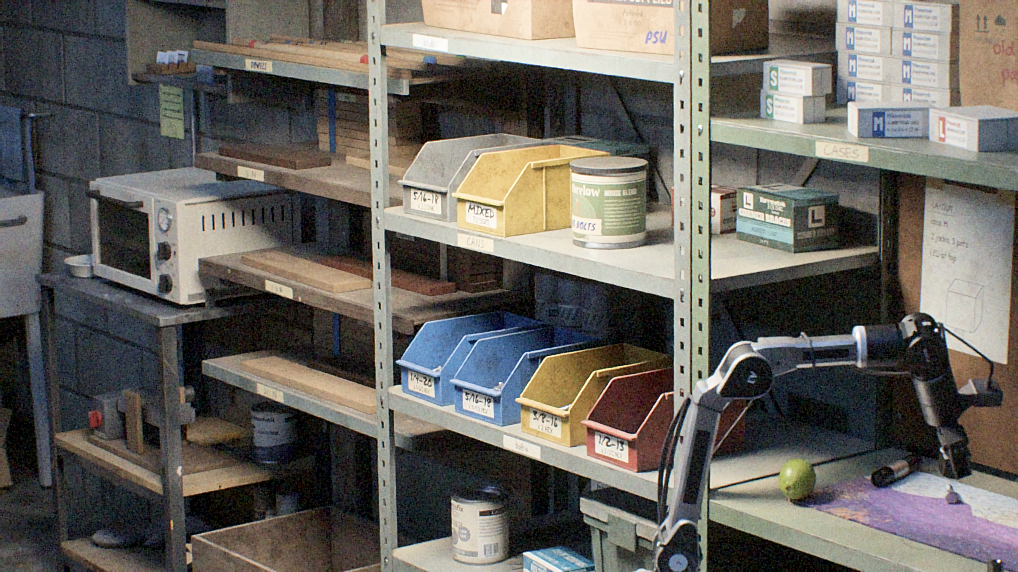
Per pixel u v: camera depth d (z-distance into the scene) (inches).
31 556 245.75
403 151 198.53
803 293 167.24
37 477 275.23
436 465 207.95
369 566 200.01
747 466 157.03
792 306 168.34
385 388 178.44
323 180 190.86
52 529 255.11
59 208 263.65
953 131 132.88
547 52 157.39
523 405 165.98
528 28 161.74
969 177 128.20
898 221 157.64
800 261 154.88
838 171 162.81
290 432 221.40
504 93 187.64
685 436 134.17
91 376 262.29
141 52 227.61
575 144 177.63
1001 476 153.79
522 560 179.32
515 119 189.26
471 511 177.44
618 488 164.55
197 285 211.73
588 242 160.17
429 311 185.30
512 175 171.14
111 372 258.02
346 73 185.14
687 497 133.64
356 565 215.11
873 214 160.56
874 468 155.92
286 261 202.28
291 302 216.69
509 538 184.77
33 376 267.40
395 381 198.62
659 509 137.78
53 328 230.95
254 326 231.32
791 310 168.48
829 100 162.63
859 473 154.84
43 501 265.57
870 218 160.84
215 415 239.87
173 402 211.33
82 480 267.98
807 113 142.71
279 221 215.82
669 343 180.02
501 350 173.86
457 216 171.19
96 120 253.52
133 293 219.69
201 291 212.07
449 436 189.42
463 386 170.08
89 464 225.88
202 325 239.53
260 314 230.07
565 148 172.86
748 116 146.30
